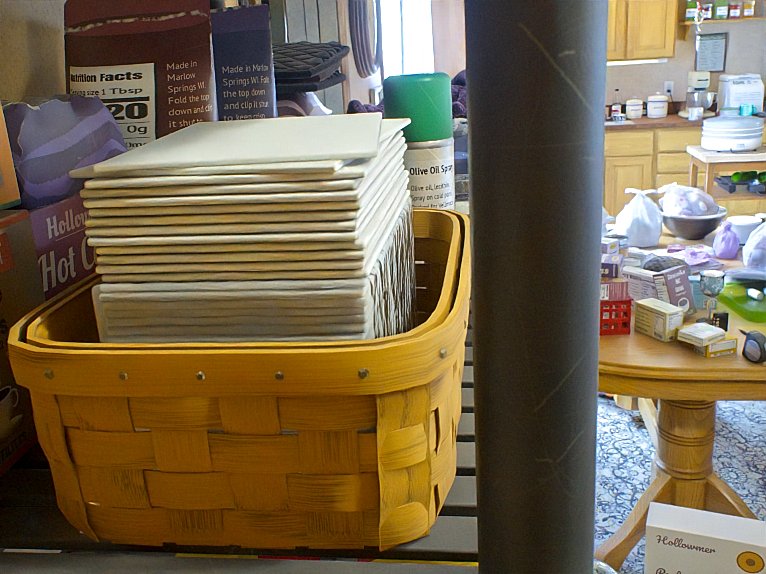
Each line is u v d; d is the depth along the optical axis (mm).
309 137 416
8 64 705
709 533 1056
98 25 712
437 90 627
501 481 262
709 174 4570
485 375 256
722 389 2053
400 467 347
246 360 326
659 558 1088
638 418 3372
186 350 332
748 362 2037
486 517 273
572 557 267
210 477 355
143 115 692
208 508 360
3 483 442
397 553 365
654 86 6466
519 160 227
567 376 246
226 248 361
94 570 362
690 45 6340
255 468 349
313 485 349
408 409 340
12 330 370
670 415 2443
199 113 693
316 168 343
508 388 250
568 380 246
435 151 638
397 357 325
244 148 385
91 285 436
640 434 3239
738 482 2865
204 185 354
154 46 698
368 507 353
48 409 357
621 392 2118
